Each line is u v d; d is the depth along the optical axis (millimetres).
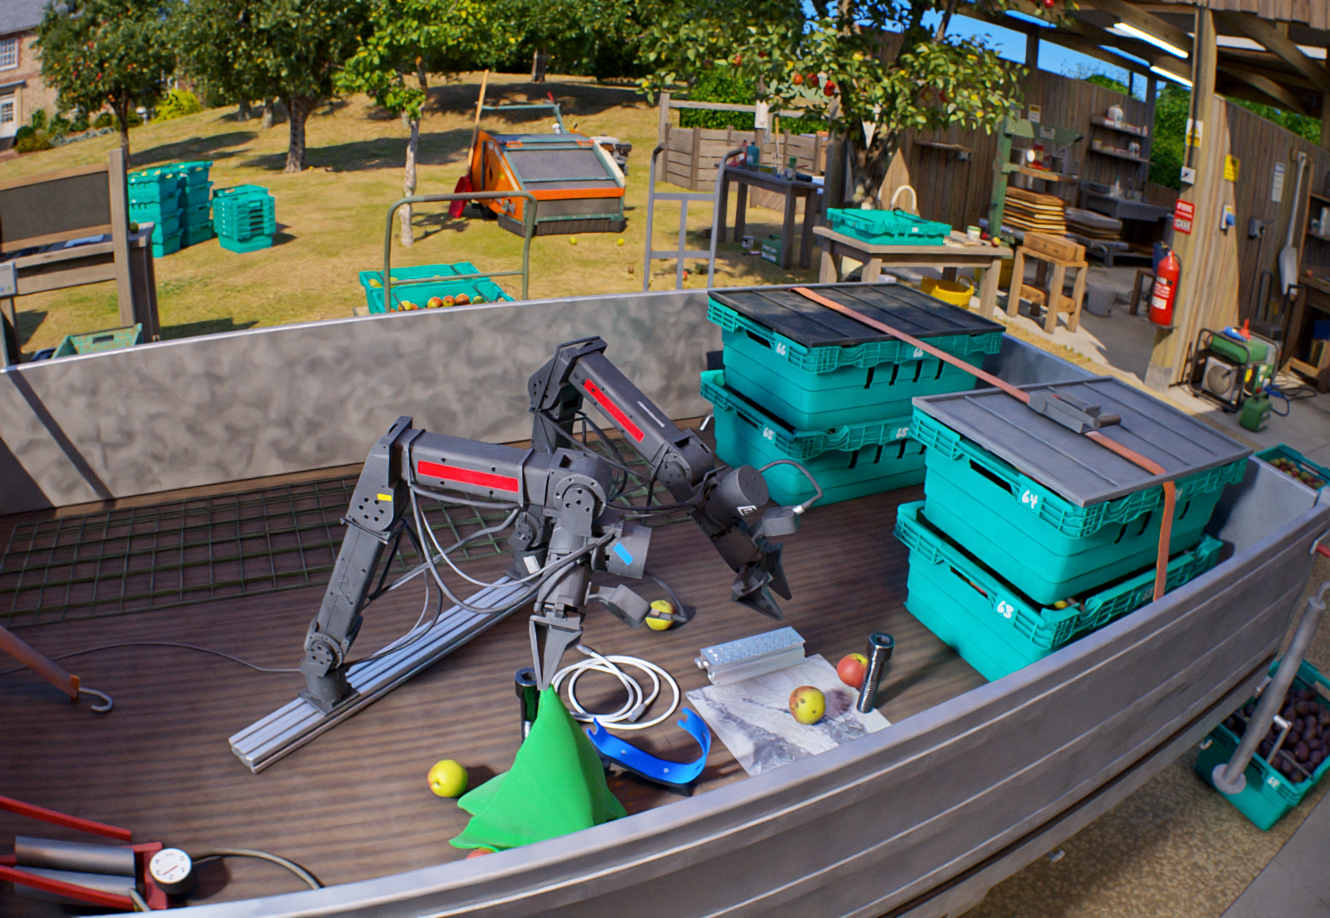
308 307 5355
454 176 11512
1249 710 1872
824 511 1893
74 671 1202
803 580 1635
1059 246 5655
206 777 1054
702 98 12105
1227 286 4867
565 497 984
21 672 1170
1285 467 3071
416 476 1008
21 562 1463
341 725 1195
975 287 6720
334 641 1124
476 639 1418
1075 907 1513
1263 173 4649
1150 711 1066
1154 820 1722
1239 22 4001
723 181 7504
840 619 1520
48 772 988
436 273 4430
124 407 1670
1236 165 4427
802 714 1228
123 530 1624
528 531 1465
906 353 1786
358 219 8274
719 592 1588
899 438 1888
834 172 7657
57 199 3376
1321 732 1739
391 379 1931
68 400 1601
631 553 1016
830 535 1797
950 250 4484
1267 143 4558
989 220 6358
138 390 1672
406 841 1008
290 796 1050
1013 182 8295
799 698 1235
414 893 564
